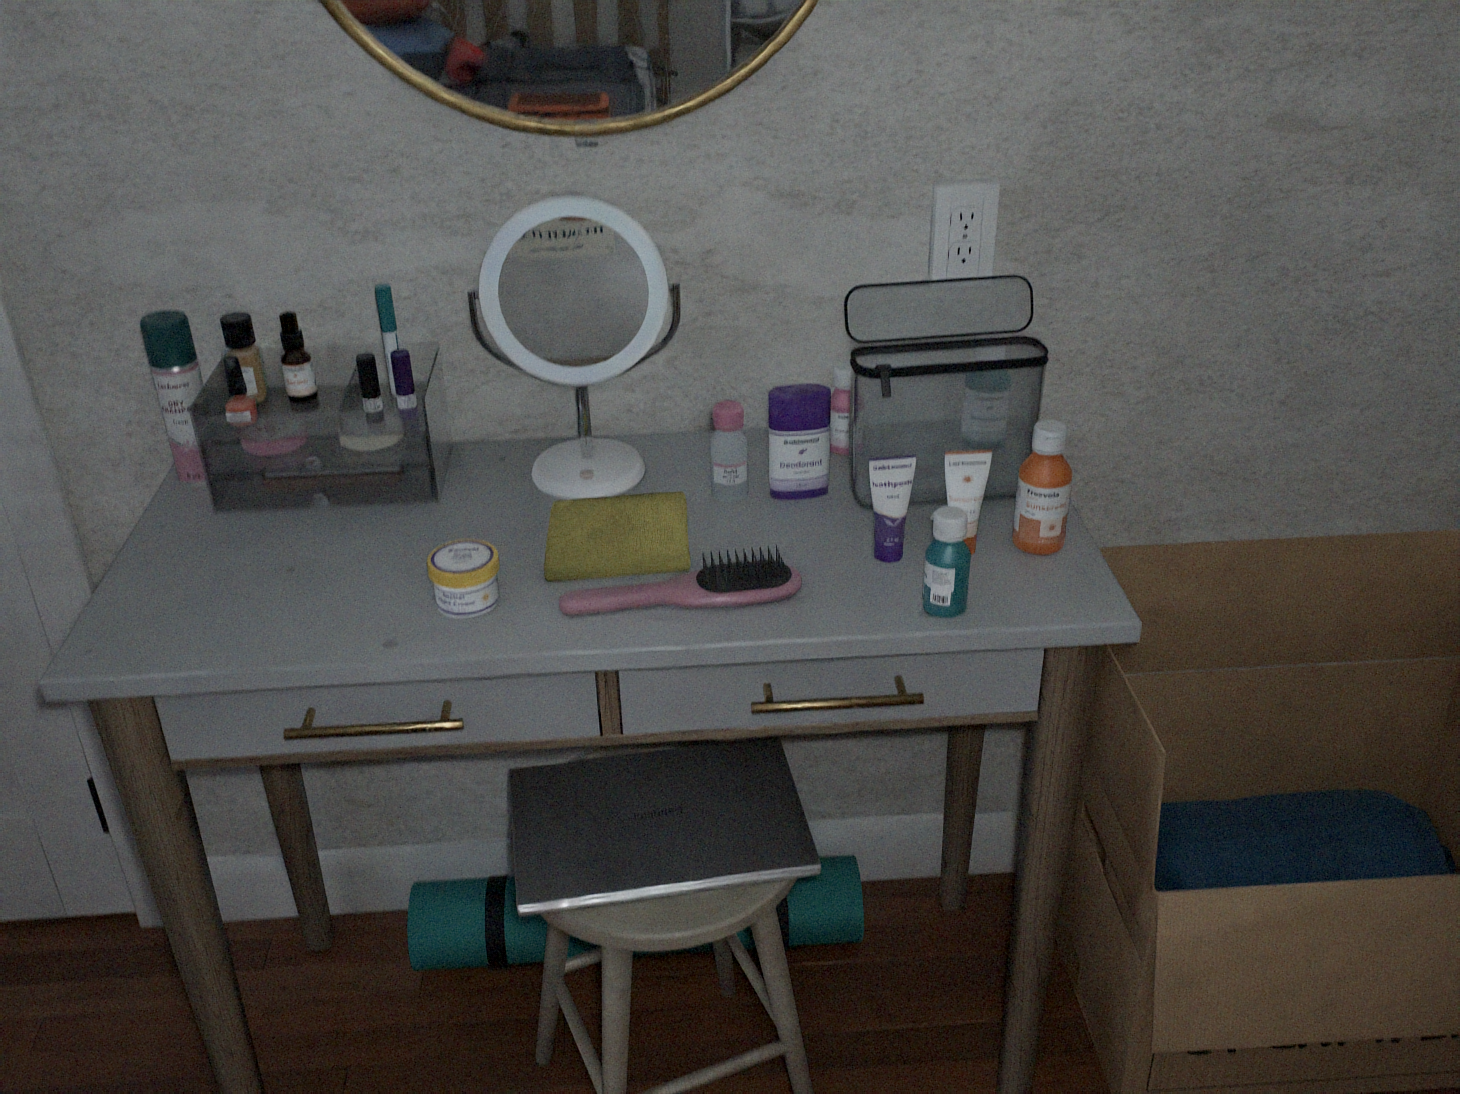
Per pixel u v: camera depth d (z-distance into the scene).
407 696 1.313
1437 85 1.518
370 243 1.525
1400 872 1.802
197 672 1.239
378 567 1.388
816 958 1.915
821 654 1.274
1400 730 1.944
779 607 1.312
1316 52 1.491
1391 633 1.864
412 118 1.461
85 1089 1.753
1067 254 1.587
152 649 1.270
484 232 1.527
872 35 1.450
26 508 1.639
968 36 1.457
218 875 1.951
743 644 1.263
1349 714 1.923
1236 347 1.661
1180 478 1.747
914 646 1.276
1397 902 1.538
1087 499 1.753
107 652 1.267
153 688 1.243
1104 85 1.493
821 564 1.378
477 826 1.957
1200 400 1.693
